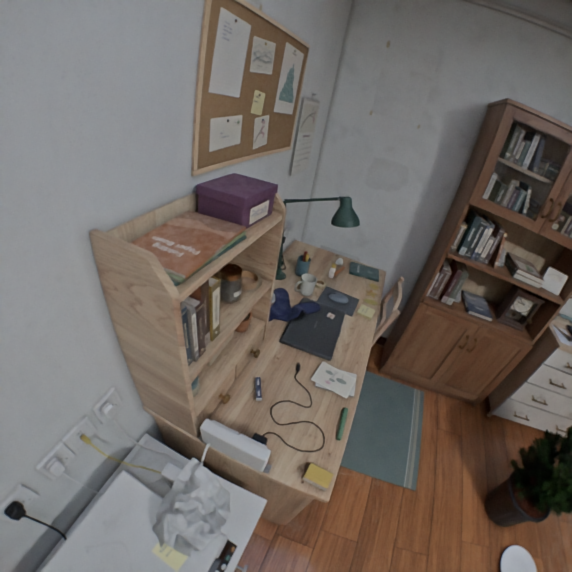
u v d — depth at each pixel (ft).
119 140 1.436
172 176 2.027
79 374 1.715
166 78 1.532
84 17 0.877
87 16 0.886
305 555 3.360
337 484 4.403
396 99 4.559
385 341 7.449
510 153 3.617
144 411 2.708
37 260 1.203
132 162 1.605
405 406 5.991
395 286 5.058
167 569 1.432
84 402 1.816
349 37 4.215
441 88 4.159
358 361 3.700
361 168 5.502
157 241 1.796
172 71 1.546
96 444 2.042
